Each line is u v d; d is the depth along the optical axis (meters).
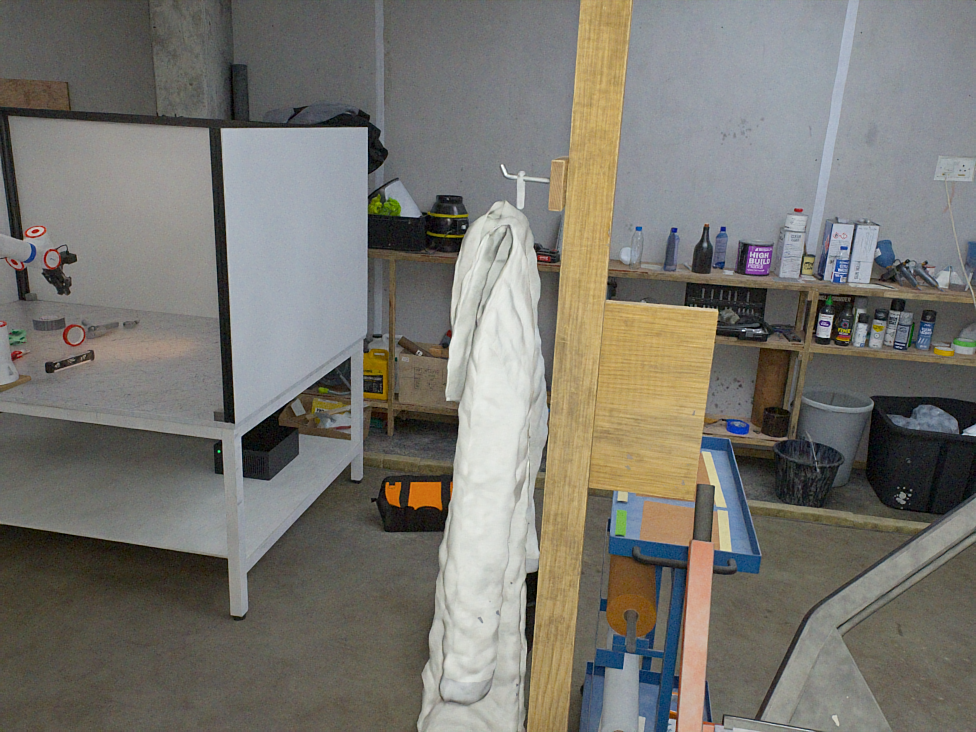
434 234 4.497
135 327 3.928
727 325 4.338
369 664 2.840
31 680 2.698
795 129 4.220
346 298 3.695
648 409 1.345
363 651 2.907
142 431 4.132
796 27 4.092
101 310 4.211
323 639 2.962
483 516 1.178
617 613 1.988
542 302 4.718
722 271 4.345
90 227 4.177
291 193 3.034
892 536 3.926
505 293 1.142
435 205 4.490
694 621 1.128
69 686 2.677
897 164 4.180
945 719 2.720
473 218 4.656
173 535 3.158
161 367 3.358
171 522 3.254
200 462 3.807
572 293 1.242
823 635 1.042
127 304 4.257
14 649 2.844
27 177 4.173
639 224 4.495
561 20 4.281
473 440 1.155
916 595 3.436
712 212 4.408
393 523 3.713
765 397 4.471
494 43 4.374
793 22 4.088
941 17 3.969
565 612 1.398
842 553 3.744
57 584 3.228
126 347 3.606
